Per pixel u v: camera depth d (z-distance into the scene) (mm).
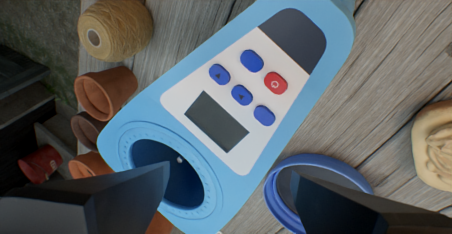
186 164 329
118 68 521
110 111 482
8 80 1906
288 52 165
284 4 155
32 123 2206
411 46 307
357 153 407
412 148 335
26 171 2182
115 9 391
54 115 2412
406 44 308
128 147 264
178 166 324
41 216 77
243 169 212
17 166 2314
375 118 369
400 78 330
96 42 413
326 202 114
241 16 166
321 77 164
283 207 518
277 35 163
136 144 275
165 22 442
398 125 359
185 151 228
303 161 420
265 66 173
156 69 502
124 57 424
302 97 173
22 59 2158
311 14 152
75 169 657
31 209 77
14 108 2038
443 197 379
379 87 347
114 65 548
